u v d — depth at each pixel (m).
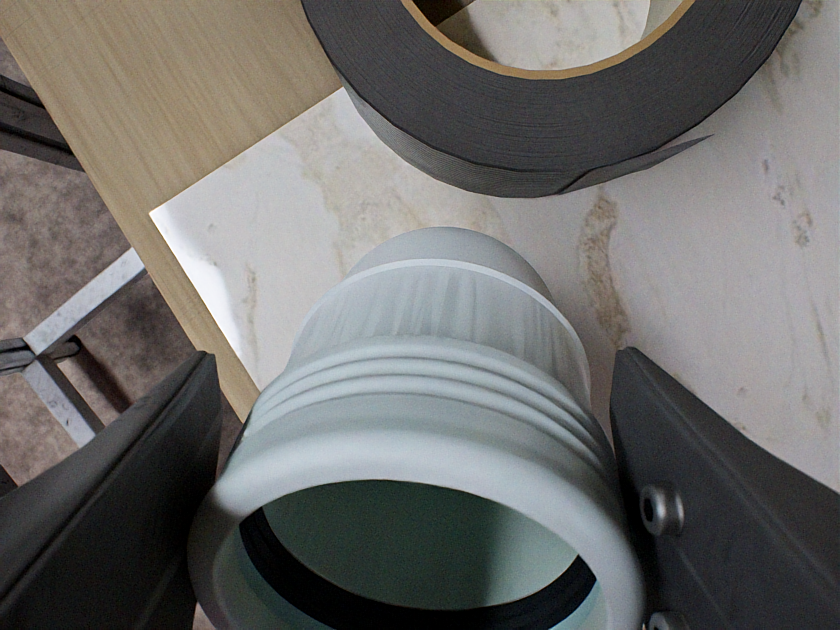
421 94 0.142
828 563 0.054
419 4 0.189
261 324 0.197
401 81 0.143
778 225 0.186
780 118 0.184
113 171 0.198
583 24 0.186
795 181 0.185
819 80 0.183
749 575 0.062
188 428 0.086
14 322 1.141
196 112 0.196
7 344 0.959
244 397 0.201
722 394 0.191
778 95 0.184
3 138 0.489
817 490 0.063
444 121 0.143
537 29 0.187
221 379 0.201
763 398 0.190
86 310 0.988
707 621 0.070
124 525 0.069
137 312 1.127
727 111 0.185
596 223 0.189
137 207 0.199
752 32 0.138
